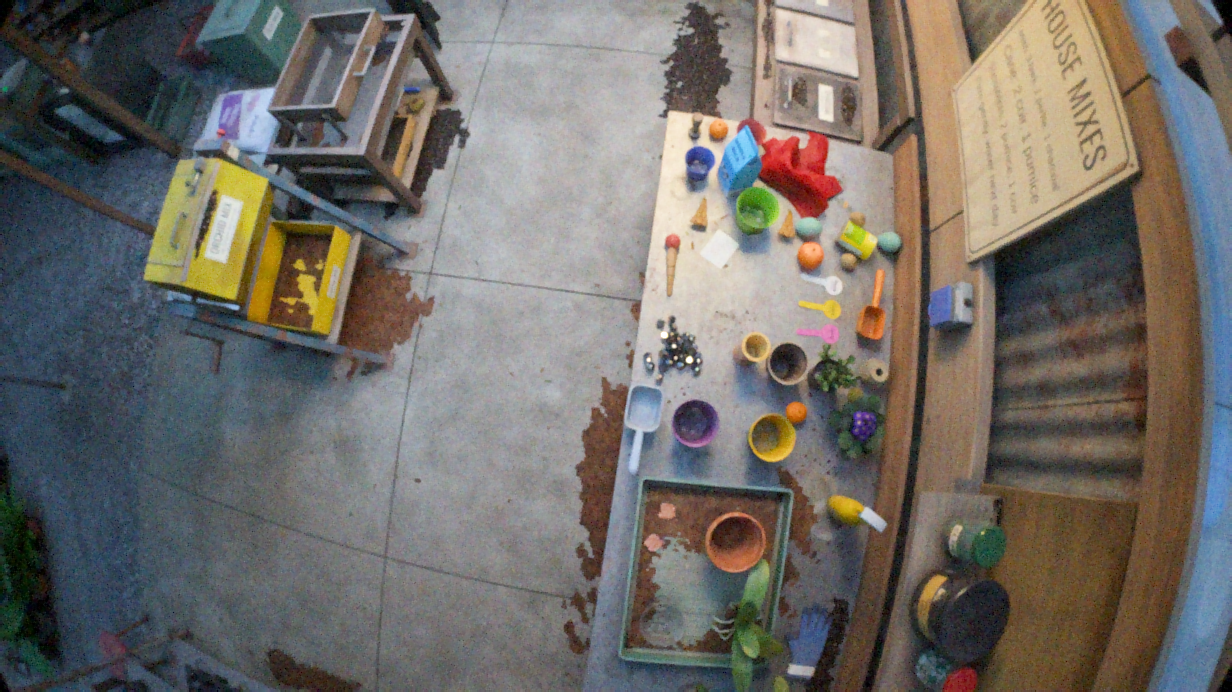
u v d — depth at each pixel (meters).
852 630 1.296
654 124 2.451
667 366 1.433
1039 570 0.685
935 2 1.201
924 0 1.270
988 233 0.985
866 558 1.330
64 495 2.277
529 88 2.498
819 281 1.451
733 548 1.341
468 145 2.463
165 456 2.297
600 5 2.564
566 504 2.229
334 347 2.007
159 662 2.061
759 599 1.226
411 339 2.341
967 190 1.077
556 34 2.542
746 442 1.401
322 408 2.310
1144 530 0.468
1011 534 0.791
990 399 0.993
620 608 1.350
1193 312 0.426
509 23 2.563
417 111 2.338
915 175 1.346
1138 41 0.469
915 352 1.280
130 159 2.578
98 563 2.217
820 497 1.374
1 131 1.738
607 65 2.505
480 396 2.299
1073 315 0.819
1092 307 0.759
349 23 1.776
